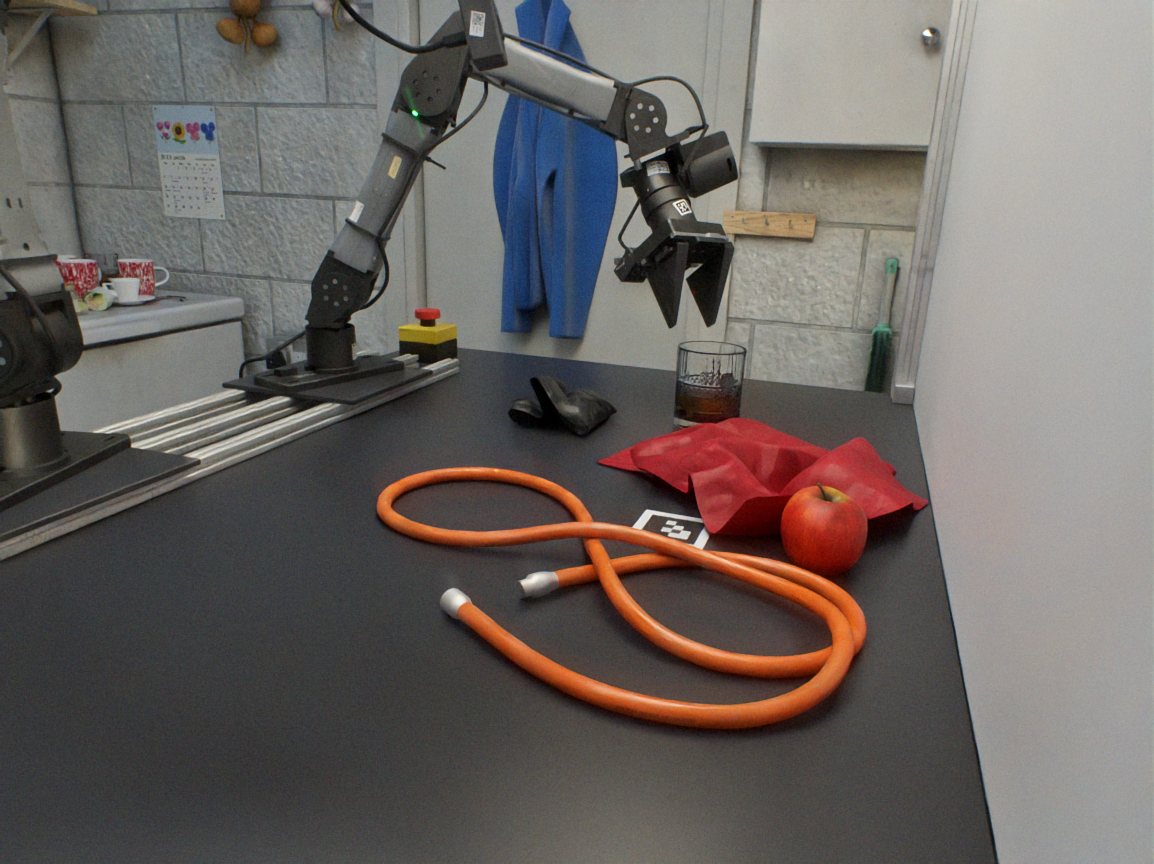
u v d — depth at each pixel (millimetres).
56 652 472
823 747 419
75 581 554
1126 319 281
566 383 1174
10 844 338
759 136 1599
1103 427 290
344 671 466
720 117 1739
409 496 728
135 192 2296
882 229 1718
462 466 812
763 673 472
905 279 1729
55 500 620
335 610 531
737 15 1673
